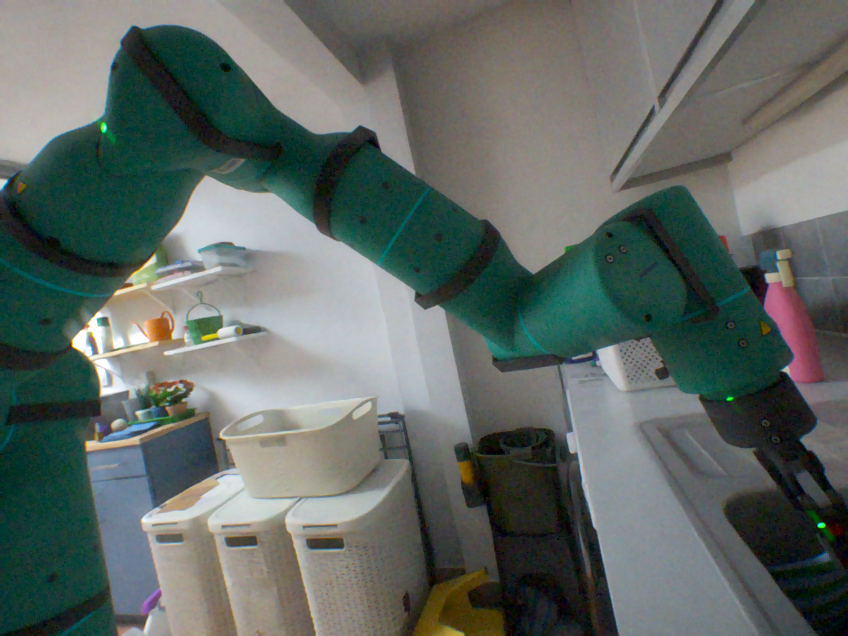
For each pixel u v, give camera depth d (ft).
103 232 1.062
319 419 5.738
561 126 4.868
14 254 1.010
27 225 1.004
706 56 1.915
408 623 4.255
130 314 7.382
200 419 6.749
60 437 1.421
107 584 1.503
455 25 5.172
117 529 5.990
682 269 1.109
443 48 5.238
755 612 0.965
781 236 3.672
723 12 1.786
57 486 1.370
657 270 1.074
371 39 5.102
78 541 1.397
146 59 0.936
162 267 6.245
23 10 4.023
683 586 1.091
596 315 1.063
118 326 7.479
